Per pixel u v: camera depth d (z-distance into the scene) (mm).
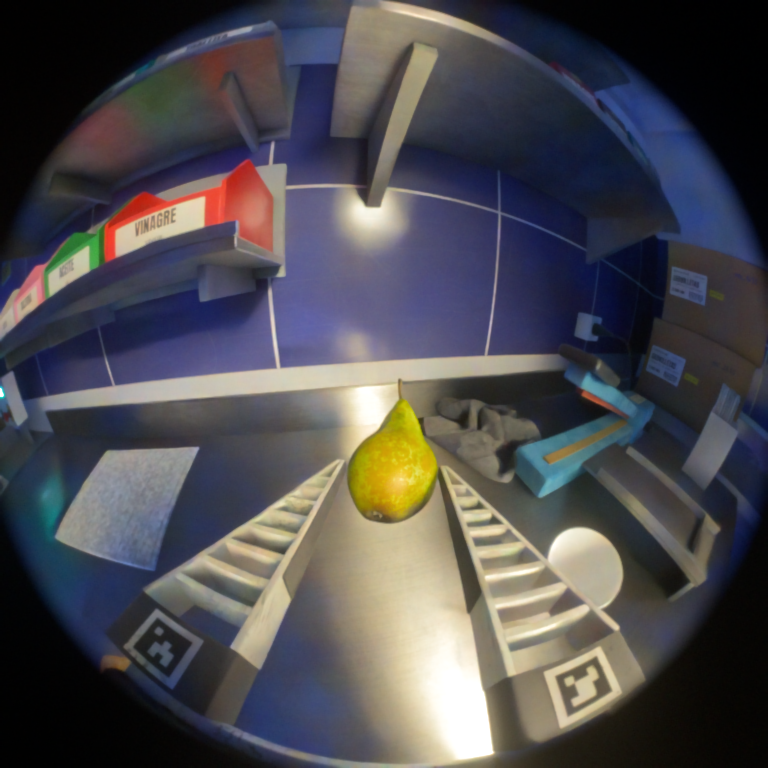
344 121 215
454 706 57
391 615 148
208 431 367
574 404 505
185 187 220
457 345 485
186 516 213
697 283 240
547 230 411
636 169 120
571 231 422
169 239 117
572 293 501
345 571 190
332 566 195
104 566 91
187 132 141
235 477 294
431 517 255
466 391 460
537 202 377
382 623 141
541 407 496
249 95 120
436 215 362
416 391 432
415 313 435
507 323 491
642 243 489
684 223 299
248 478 296
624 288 551
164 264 125
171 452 309
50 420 211
